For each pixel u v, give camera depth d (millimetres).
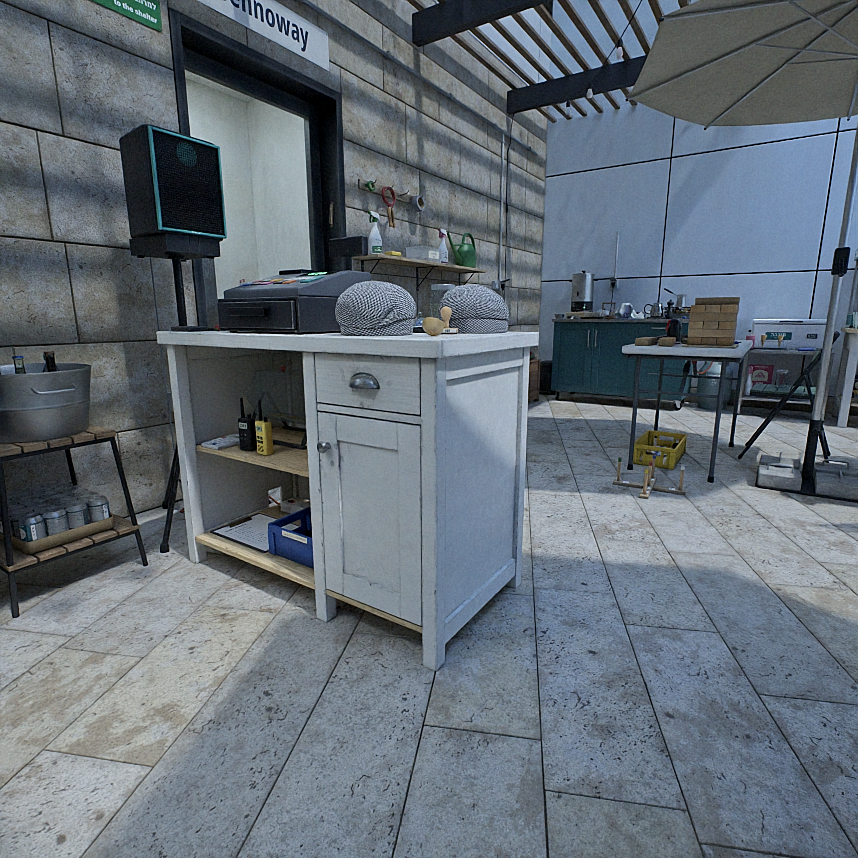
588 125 5501
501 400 1518
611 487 2766
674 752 1092
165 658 1395
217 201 2050
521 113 5191
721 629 1518
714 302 2792
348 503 1427
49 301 2028
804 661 1377
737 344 2797
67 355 2100
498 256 5130
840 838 912
